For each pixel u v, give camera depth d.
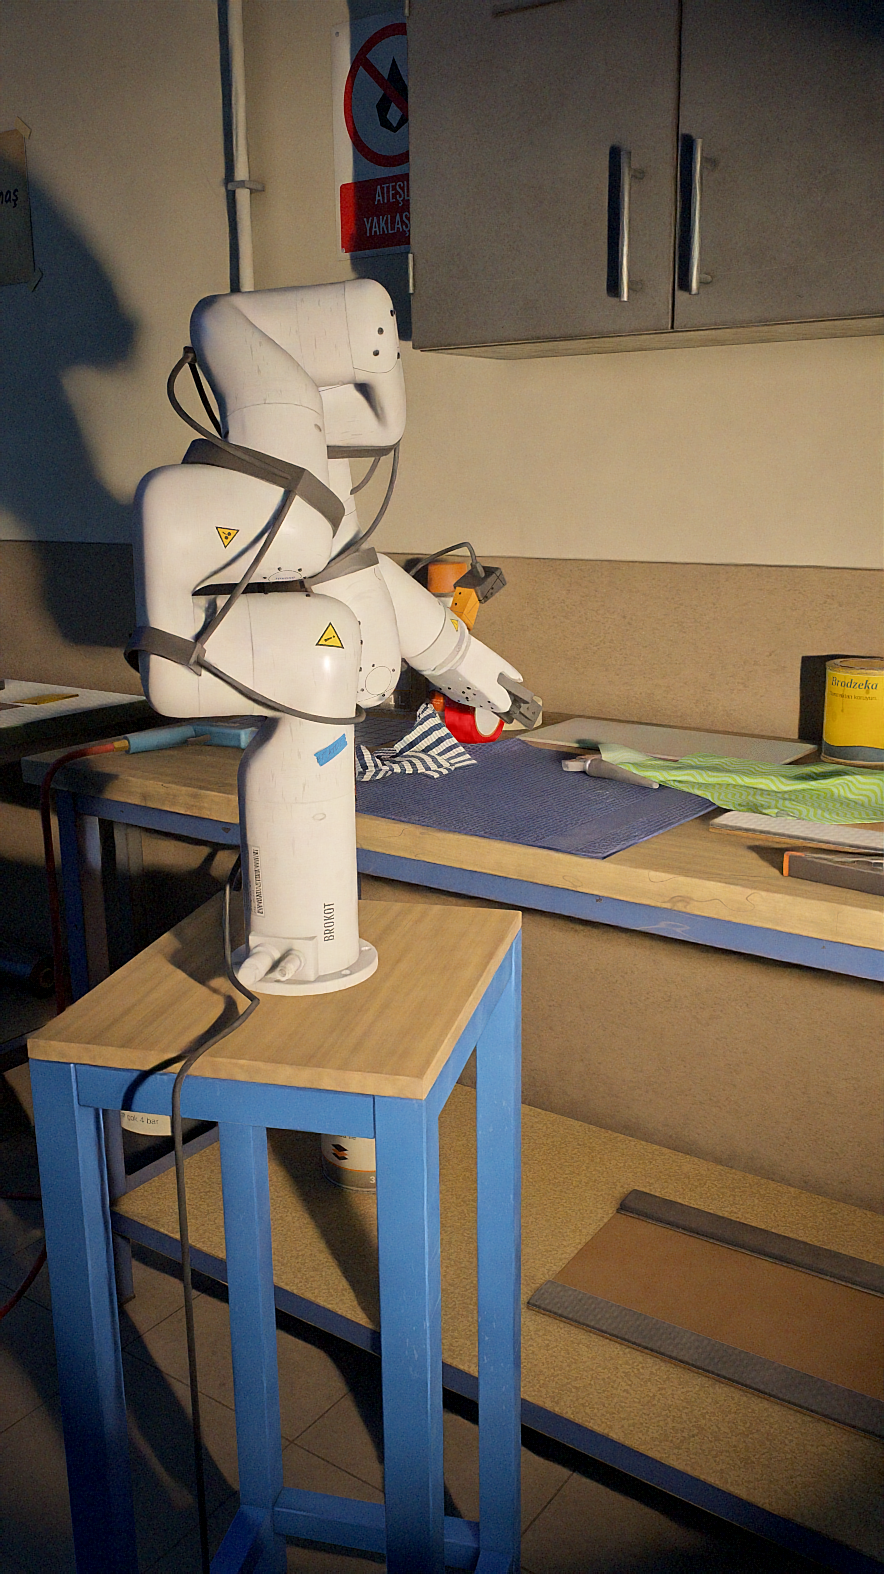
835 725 1.704
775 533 1.847
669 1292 1.735
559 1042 2.242
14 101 2.555
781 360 1.795
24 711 2.512
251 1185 1.354
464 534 2.150
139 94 2.367
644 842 1.374
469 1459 1.700
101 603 2.697
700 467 1.892
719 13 1.518
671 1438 1.482
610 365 1.942
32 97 2.525
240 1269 1.381
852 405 1.752
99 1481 1.066
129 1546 1.107
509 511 2.091
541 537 2.067
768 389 1.813
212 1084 0.955
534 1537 1.575
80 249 2.531
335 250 2.186
